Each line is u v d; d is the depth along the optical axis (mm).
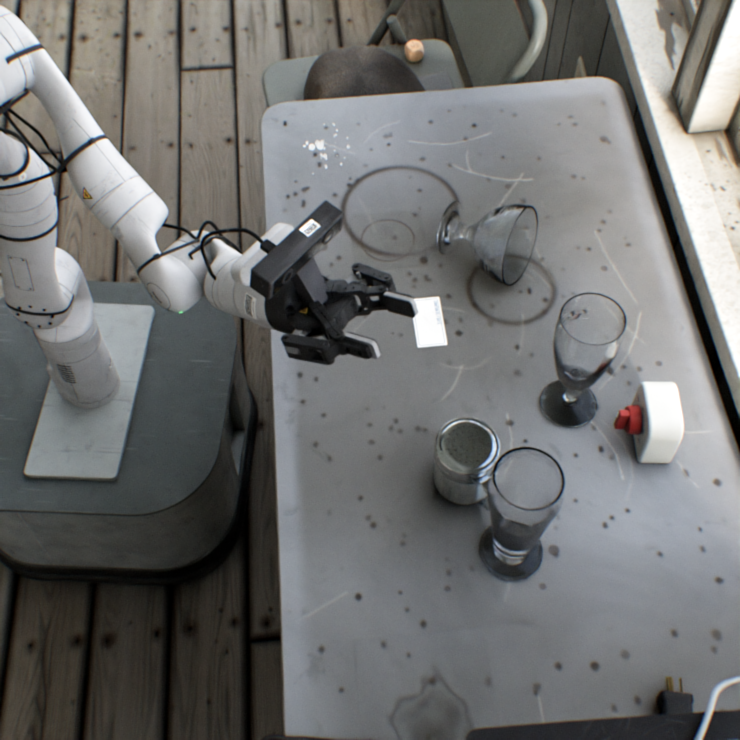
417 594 1101
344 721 1032
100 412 1735
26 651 1834
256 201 2403
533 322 1294
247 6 2778
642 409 1151
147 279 1196
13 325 1849
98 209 1182
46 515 1668
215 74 2638
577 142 1462
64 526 1701
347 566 1120
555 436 1204
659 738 828
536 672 1055
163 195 2417
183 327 1840
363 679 1054
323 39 2704
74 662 1820
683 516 1146
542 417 1218
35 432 1716
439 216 1393
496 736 829
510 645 1070
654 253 1350
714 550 1124
